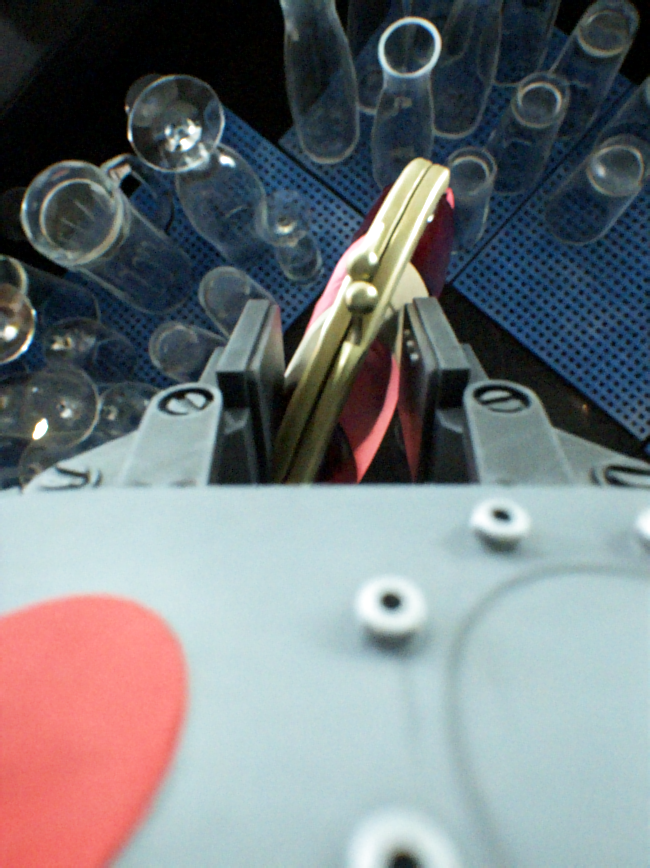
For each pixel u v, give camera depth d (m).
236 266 0.505
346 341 0.100
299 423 0.102
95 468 0.071
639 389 0.461
